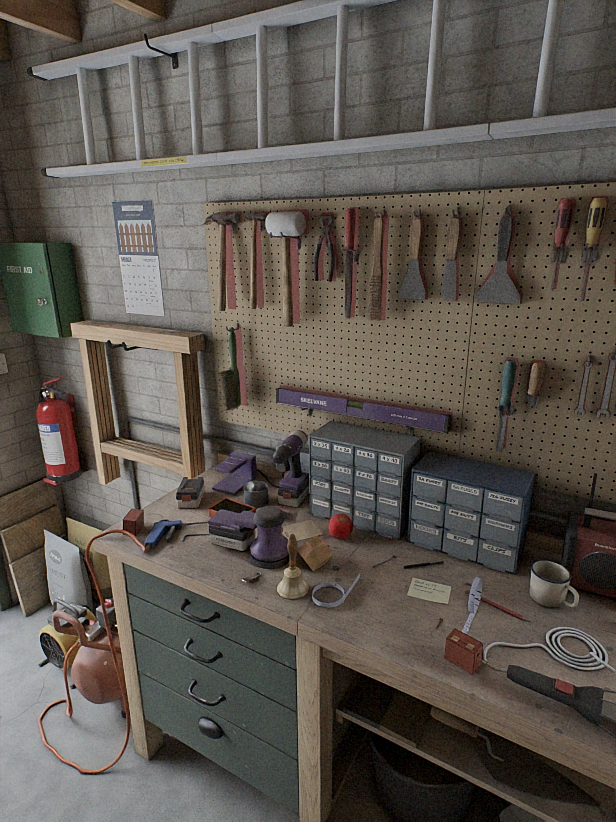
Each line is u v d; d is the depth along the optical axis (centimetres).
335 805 152.0
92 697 189.7
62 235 216.4
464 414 148.9
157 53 164.2
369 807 151.4
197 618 140.4
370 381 161.0
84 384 238.3
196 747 166.7
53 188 210.9
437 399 151.6
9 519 248.0
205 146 169.5
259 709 144.6
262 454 195.8
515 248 130.0
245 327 179.4
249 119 159.0
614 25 111.4
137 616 162.6
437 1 120.2
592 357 128.4
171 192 181.8
